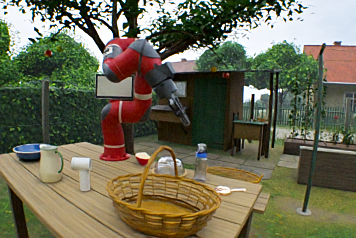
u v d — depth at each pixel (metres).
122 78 0.720
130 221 0.567
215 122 4.720
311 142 4.489
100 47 2.608
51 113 3.760
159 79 0.689
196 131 5.005
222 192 0.849
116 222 0.619
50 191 0.779
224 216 0.680
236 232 0.584
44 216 0.594
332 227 1.564
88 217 0.629
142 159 1.186
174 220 0.518
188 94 5.094
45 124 3.346
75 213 0.643
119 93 1.311
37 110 3.514
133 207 0.530
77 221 0.598
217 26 2.784
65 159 1.237
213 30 2.954
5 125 3.018
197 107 4.968
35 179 0.875
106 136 1.290
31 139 3.442
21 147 1.200
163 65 0.691
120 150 1.320
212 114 4.751
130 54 0.683
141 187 0.535
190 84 5.051
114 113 1.204
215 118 4.716
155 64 0.683
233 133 4.210
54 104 3.462
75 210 0.662
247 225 1.375
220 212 0.708
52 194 0.755
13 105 3.127
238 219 0.658
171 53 3.048
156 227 0.537
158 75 0.688
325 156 2.478
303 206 1.905
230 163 3.733
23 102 3.276
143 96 1.182
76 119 4.217
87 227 0.573
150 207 0.717
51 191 0.780
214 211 0.564
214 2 2.685
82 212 0.655
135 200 0.754
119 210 0.599
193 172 1.136
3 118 2.993
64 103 3.986
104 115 1.227
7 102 3.035
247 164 3.675
